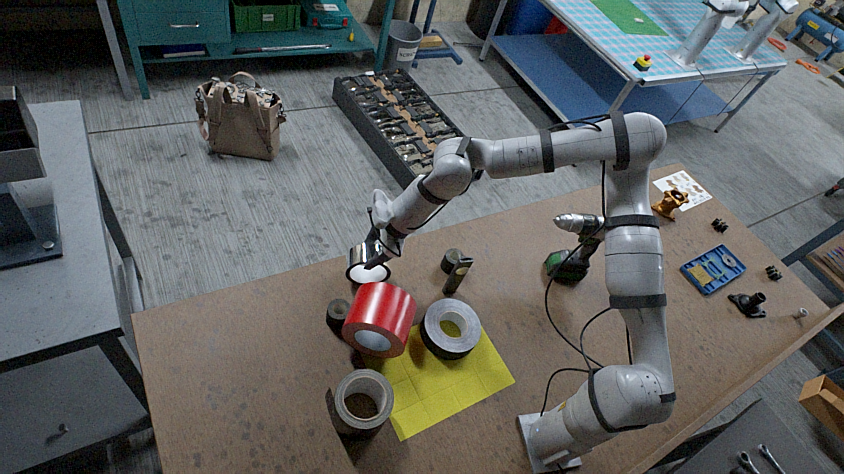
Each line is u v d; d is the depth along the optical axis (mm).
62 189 1069
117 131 2290
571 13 2884
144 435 1530
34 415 1326
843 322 2857
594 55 3773
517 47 3496
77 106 1234
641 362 748
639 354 752
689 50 2781
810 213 3577
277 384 879
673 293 1317
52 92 2336
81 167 1120
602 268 1304
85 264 975
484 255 1219
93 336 896
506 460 903
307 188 2385
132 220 2009
